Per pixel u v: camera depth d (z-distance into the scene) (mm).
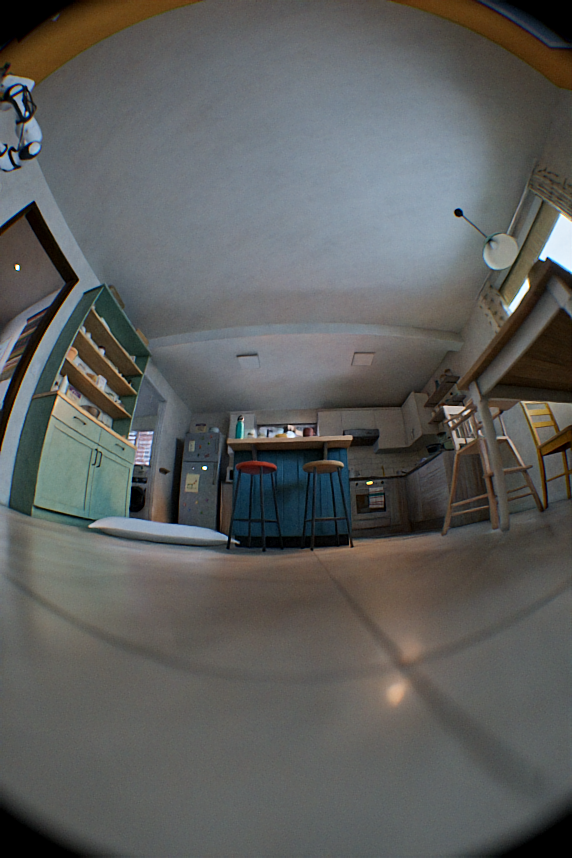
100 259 1755
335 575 595
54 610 133
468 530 1424
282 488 2234
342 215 1670
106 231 1483
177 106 556
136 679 87
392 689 91
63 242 1276
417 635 167
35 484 1073
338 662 144
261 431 4956
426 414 3891
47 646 71
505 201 1045
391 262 2096
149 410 4945
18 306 1804
